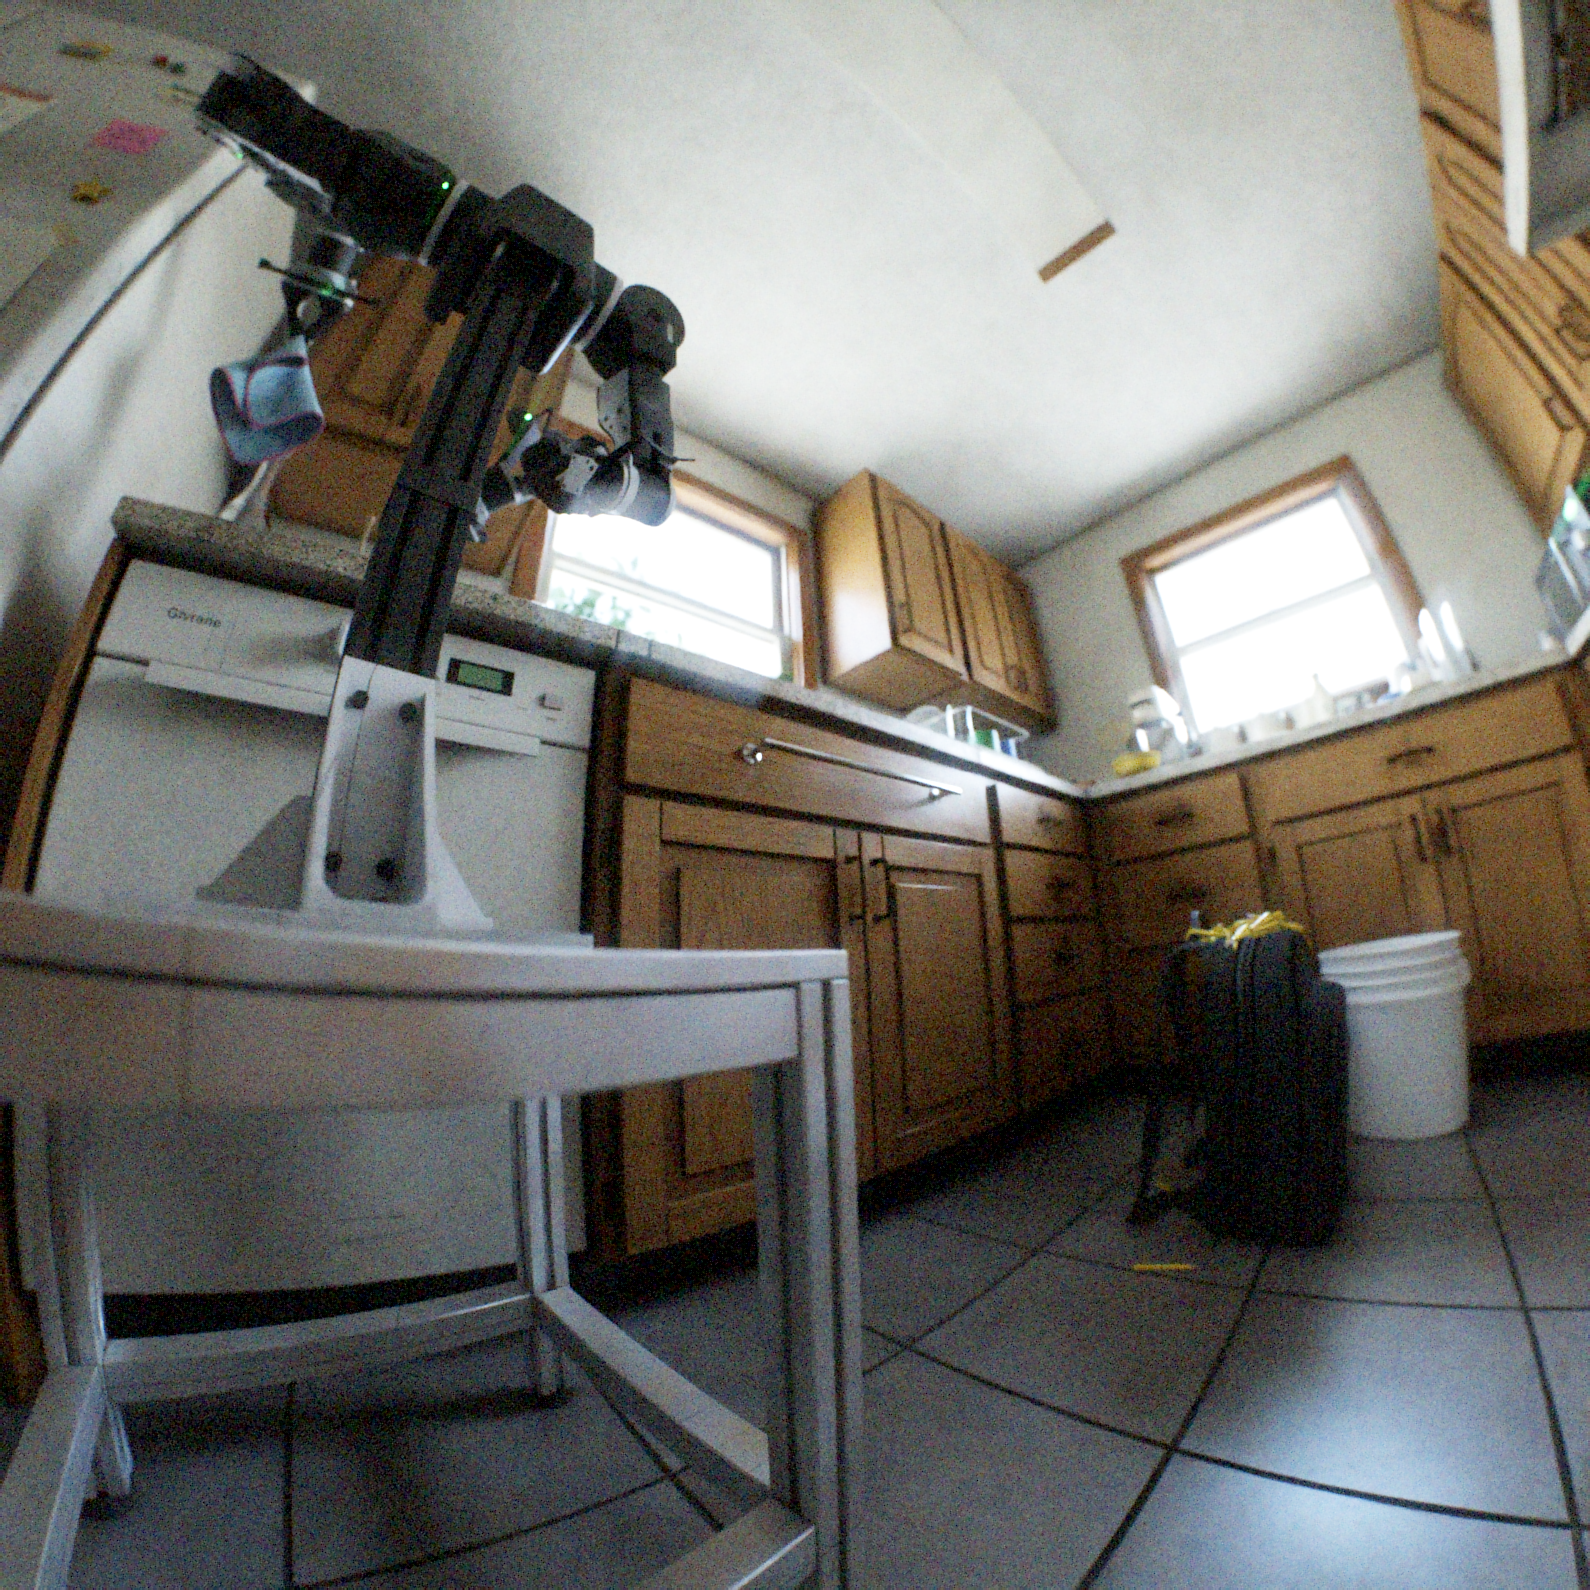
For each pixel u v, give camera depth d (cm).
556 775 72.5
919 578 196.2
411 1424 34.8
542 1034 19.4
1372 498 145.8
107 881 38.2
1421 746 98.3
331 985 14.8
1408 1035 74.5
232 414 50.8
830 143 102.1
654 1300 64.1
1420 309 112.5
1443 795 93.4
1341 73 62.1
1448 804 92.4
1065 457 201.8
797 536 209.7
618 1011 21.8
